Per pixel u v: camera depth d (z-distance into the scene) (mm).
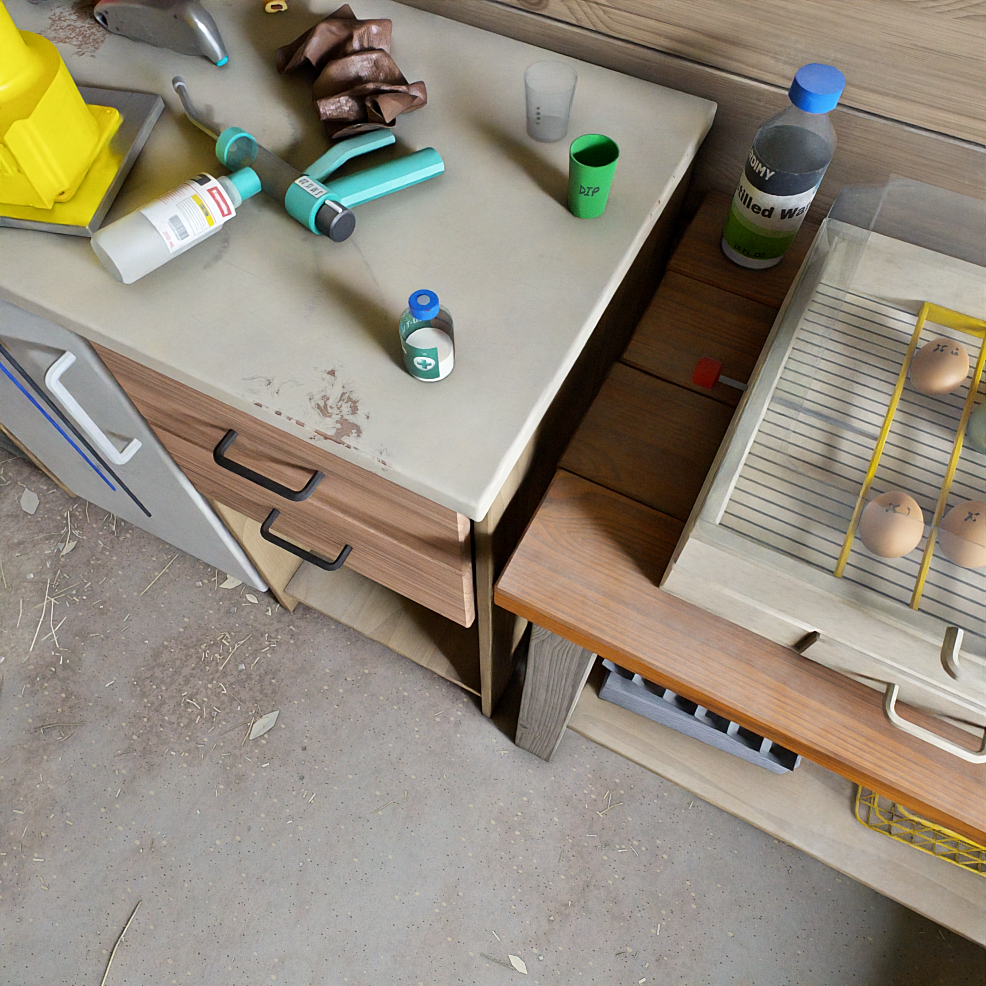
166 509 1264
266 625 1473
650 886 1264
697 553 574
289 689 1416
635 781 1339
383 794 1331
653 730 1185
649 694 1133
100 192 722
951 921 1066
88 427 913
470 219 724
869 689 617
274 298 680
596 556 671
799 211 758
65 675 1430
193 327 664
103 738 1377
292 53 827
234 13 876
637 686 1139
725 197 879
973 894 1081
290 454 730
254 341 657
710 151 854
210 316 670
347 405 626
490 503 608
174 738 1376
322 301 678
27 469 1636
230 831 1305
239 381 638
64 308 675
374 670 1432
